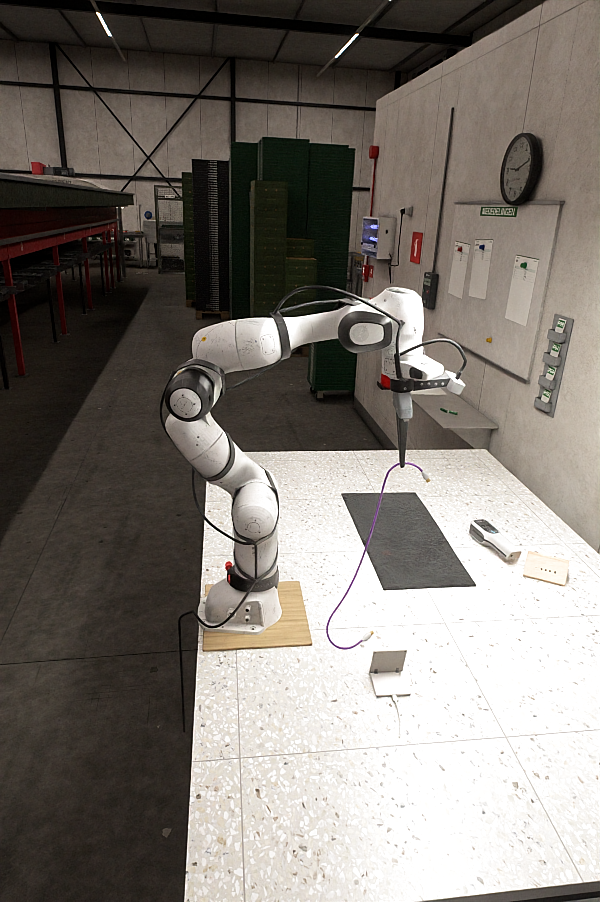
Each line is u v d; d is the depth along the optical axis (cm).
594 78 223.9
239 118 1878.5
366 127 1945.9
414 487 239.4
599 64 221.0
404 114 431.3
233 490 147.8
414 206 415.5
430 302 381.1
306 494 229.6
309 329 134.1
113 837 185.5
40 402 574.9
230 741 122.5
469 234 328.2
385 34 1424.9
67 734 220.4
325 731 125.8
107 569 319.8
